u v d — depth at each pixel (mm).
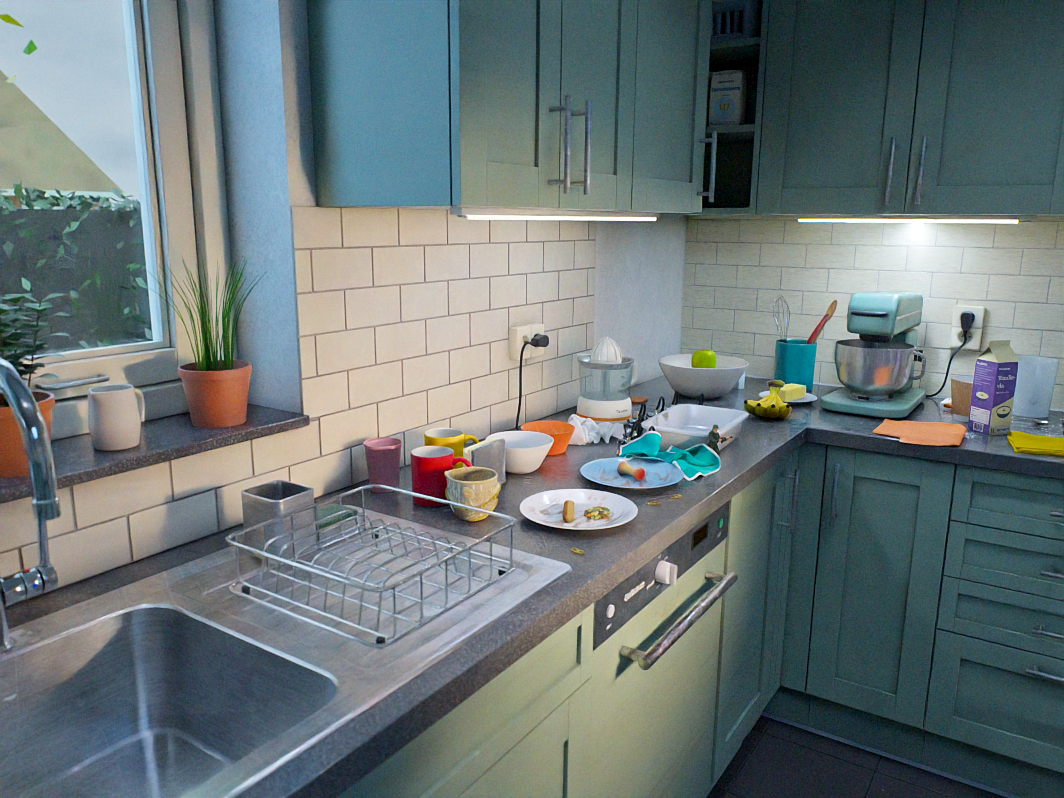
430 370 1802
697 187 2078
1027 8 1966
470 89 1295
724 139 2633
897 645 2137
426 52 1294
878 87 2173
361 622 1096
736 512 1809
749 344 2813
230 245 1547
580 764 1313
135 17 1381
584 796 1341
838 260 2604
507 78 1383
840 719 2317
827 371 2684
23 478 1127
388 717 880
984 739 2051
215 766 1077
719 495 1642
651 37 1773
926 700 2125
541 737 1194
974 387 2092
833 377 2677
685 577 1612
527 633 1083
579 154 1604
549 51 1462
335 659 991
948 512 2004
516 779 1149
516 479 1691
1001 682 2013
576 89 1551
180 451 1291
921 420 2219
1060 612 1908
